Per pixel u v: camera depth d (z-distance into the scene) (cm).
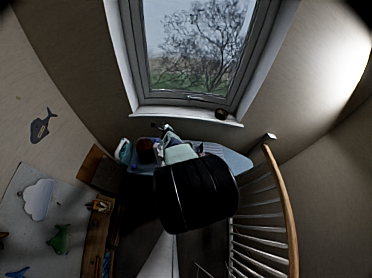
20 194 18.9
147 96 67.8
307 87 25.7
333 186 35.3
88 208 82.1
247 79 46.2
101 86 45.1
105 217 85.6
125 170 158.7
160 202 8.5
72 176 66.2
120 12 16.7
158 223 120.4
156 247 13.3
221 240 108.5
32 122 26.6
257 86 41.0
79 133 70.3
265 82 35.6
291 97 36.0
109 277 69.8
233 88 55.1
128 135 89.7
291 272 22.3
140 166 68.0
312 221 49.8
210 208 8.5
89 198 85.1
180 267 90.1
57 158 50.3
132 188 144.4
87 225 76.6
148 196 139.6
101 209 77.9
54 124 43.5
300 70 21.0
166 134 37.8
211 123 71.0
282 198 49.6
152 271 6.2
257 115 56.3
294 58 18.2
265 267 42.7
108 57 30.8
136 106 69.5
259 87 39.6
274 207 112.7
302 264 39.1
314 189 56.5
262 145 76.2
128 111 65.0
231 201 8.6
